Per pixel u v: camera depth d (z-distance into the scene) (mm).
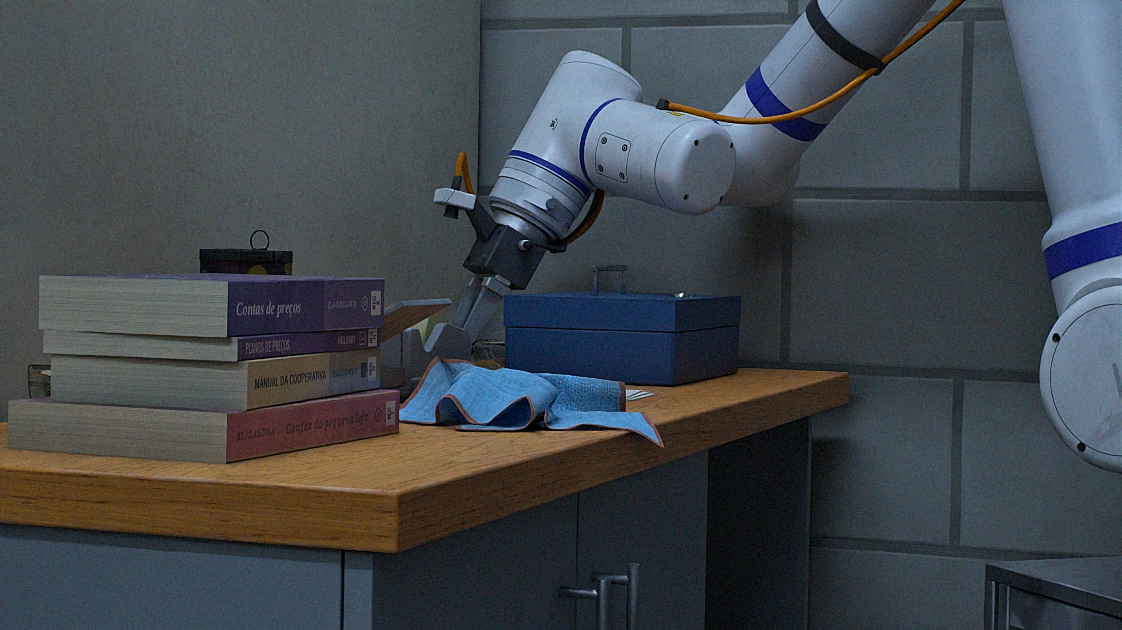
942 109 2247
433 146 2294
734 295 2182
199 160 1802
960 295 2246
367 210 2135
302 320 1313
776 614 2258
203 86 1805
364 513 1111
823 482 2305
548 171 2160
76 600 1188
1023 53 1749
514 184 2148
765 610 2262
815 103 2076
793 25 2128
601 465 1434
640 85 2367
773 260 2318
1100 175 1689
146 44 1713
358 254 2117
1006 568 1898
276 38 1932
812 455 2308
